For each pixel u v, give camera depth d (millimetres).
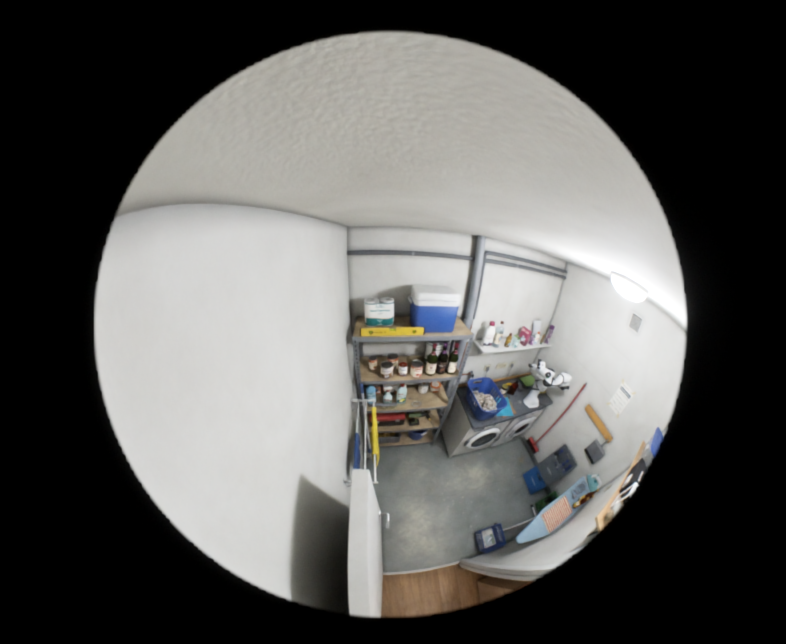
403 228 1231
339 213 486
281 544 117
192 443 87
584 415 1001
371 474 1727
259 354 281
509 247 1313
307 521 264
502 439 1865
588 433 856
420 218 619
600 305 957
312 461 443
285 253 372
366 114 53
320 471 486
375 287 1433
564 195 93
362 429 2117
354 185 208
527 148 54
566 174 57
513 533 689
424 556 706
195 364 128
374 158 120
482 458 1825
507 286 1489
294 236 407
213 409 144
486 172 119
